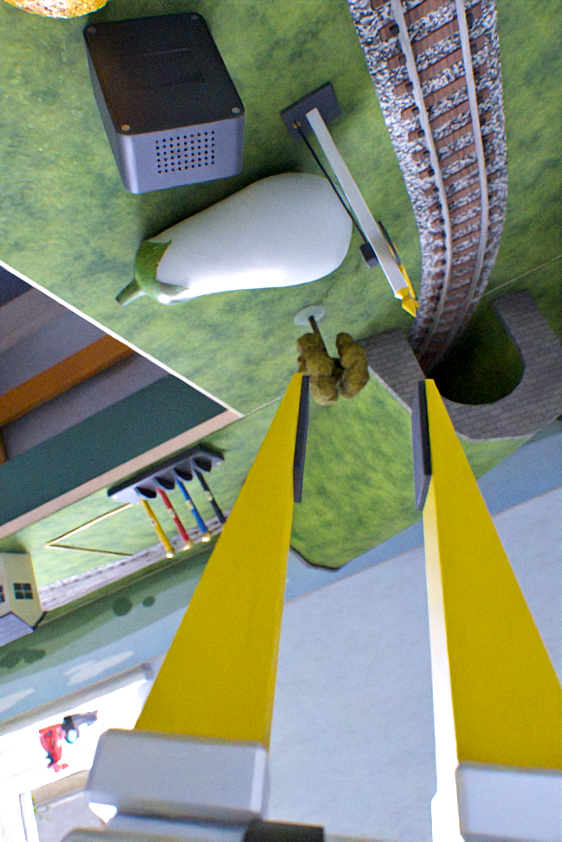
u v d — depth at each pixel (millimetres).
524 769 107
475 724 114
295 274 442
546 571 1117
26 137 370
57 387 1521
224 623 128
